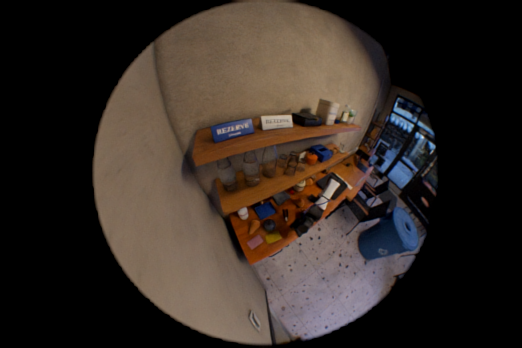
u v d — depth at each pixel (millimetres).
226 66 262
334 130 460
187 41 129
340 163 1643
